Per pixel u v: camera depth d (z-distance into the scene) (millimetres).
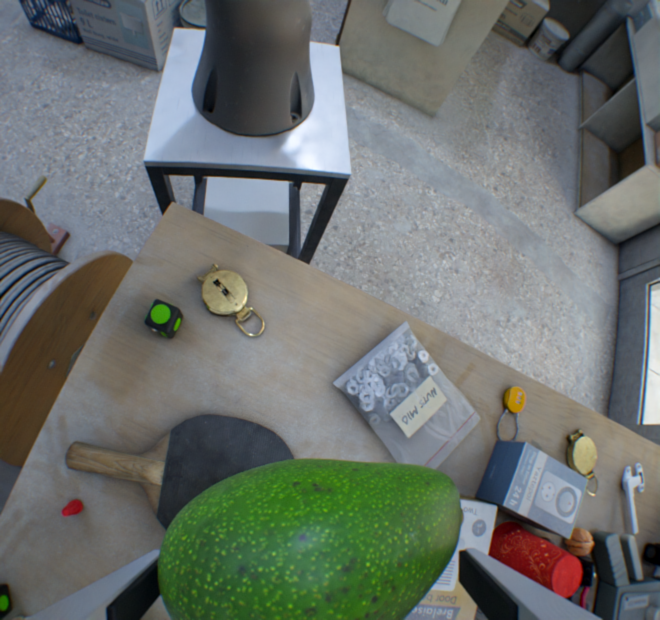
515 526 433
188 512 84
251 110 575
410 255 1435
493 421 481
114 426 385
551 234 1649
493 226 1572
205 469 383
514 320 1466
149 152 573
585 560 425
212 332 436
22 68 1310
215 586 67
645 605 411
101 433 380
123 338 412
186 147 589
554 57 2162
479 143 1703
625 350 1494
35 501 344
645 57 1497
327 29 1716
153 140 580
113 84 1375
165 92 611
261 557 69
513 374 506
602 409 1458
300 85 579
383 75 1575
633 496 496
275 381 437
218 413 414
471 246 1513
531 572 356
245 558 69
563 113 1974
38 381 677
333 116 669
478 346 1396
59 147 1255
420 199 1520
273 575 67
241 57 492
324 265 1348
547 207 1694
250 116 584
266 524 75
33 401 683
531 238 1608
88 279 723
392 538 77
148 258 442
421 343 488
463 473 453
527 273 1547
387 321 486
